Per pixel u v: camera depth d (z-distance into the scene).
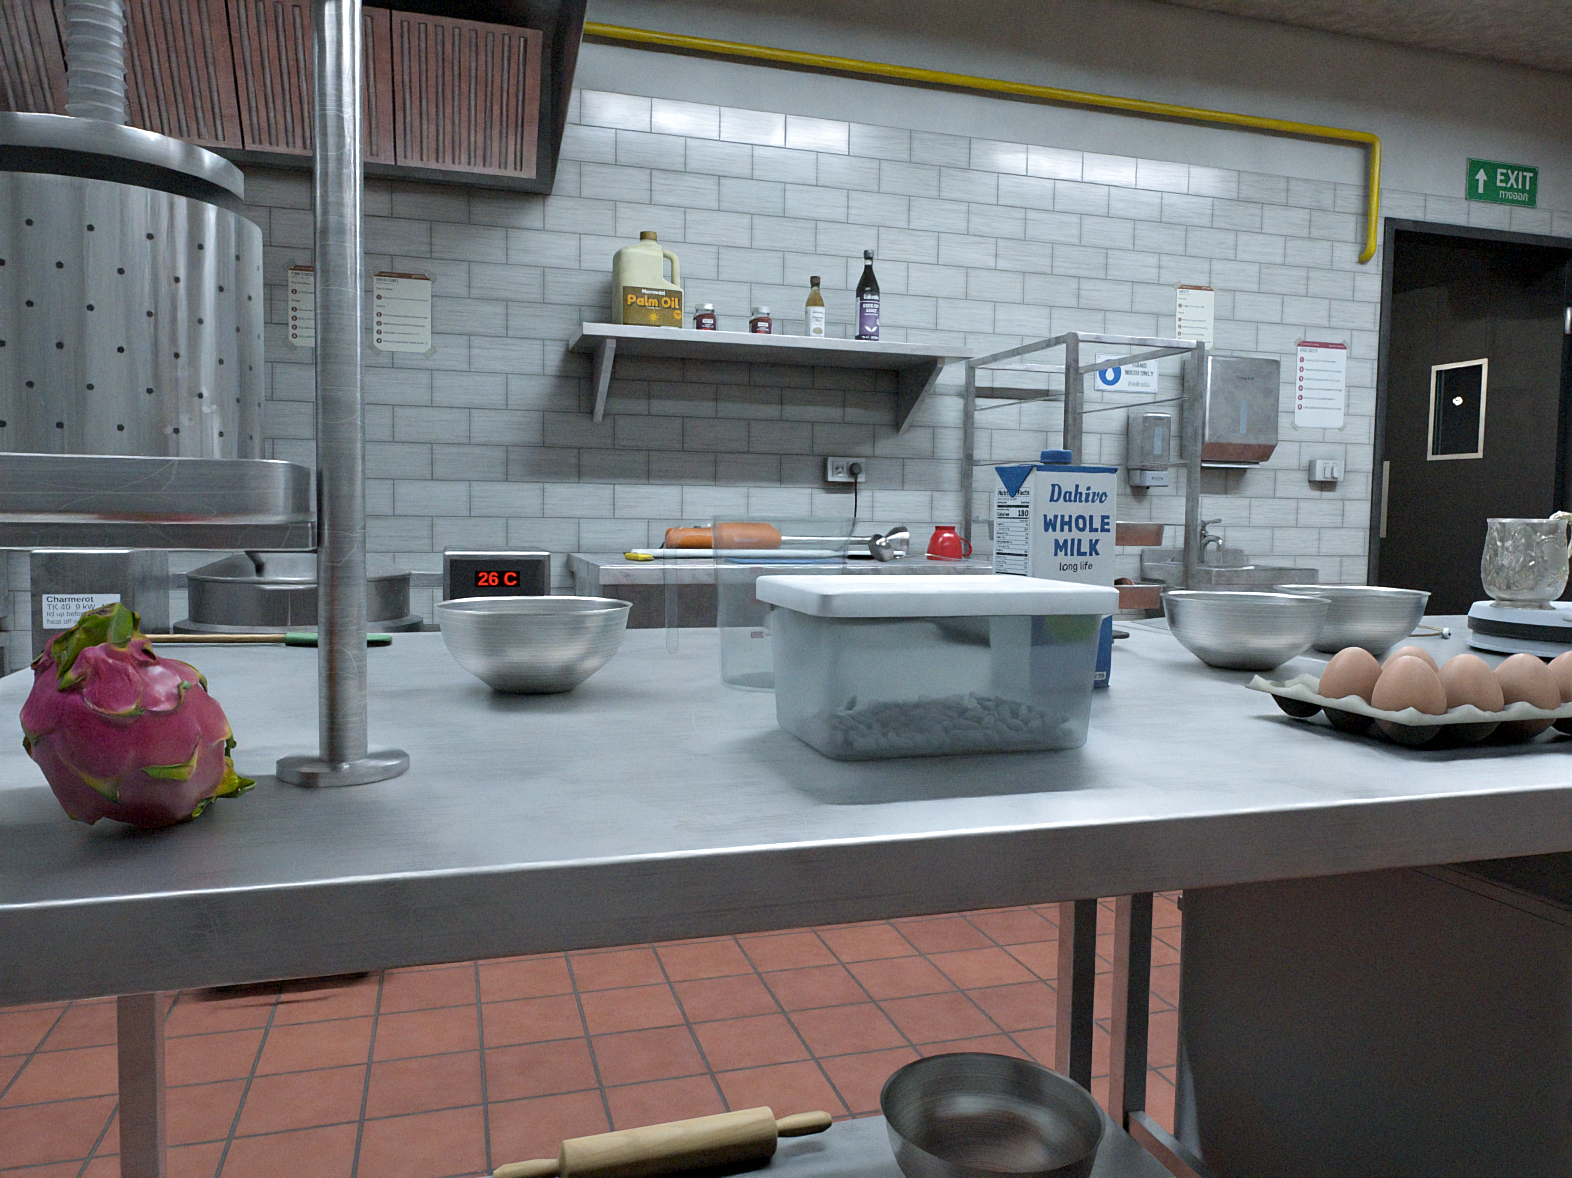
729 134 3.203
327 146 0.585
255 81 2.693
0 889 0.423
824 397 3.338
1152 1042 2.159
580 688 0.915
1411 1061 1.172
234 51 2.641
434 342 3.005
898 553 3.014
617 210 3.124
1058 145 3.511
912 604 0.649
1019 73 3.456
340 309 0.591
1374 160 3.810
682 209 3.177
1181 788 0.609
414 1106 1.889
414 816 0.531
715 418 3.245
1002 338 3.497
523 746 0.690
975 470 3.499
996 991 2.379
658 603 2.585
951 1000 2.332
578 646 0.854
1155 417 3.567
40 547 0.552
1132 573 3.690
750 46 3.150
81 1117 1.839
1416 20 3.681
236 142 2.775
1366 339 3.908
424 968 2.452
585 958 2.520
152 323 0.519
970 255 3.447
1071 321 3.564
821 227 3.301
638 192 3.138
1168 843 0.555
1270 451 3.680
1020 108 3.464
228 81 2.681
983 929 2.733
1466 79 3.963
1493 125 4.011
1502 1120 1.073
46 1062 2.017
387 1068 2.014
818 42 3.263
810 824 0.528
